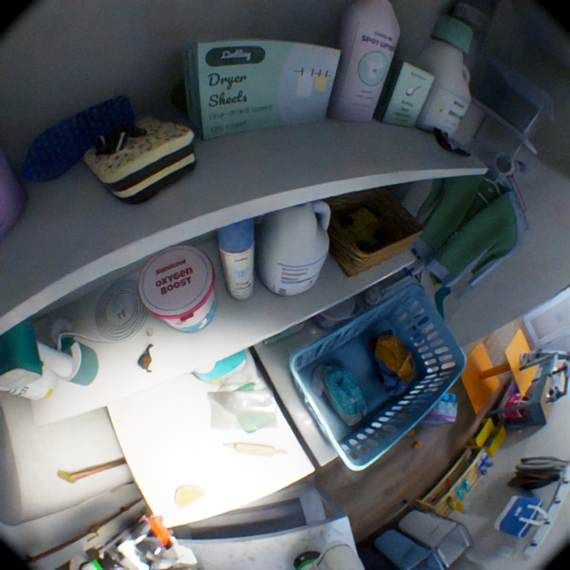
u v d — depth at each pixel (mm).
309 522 1032
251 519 952
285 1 170
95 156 115
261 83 172
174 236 146
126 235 131
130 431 648
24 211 132
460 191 642
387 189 695
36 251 113
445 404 1376
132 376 398
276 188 167
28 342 186
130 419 672
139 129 122
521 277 827
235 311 506
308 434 754
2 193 91
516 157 622
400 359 769
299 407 804
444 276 972
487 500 803
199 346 456
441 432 1603
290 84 187
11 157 133
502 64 252
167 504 527
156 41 160
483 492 923
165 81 225
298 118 233
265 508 1024
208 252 574
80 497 340
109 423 728
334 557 407
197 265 396
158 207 146
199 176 167
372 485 1358
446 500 1034
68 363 298
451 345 737
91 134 165
